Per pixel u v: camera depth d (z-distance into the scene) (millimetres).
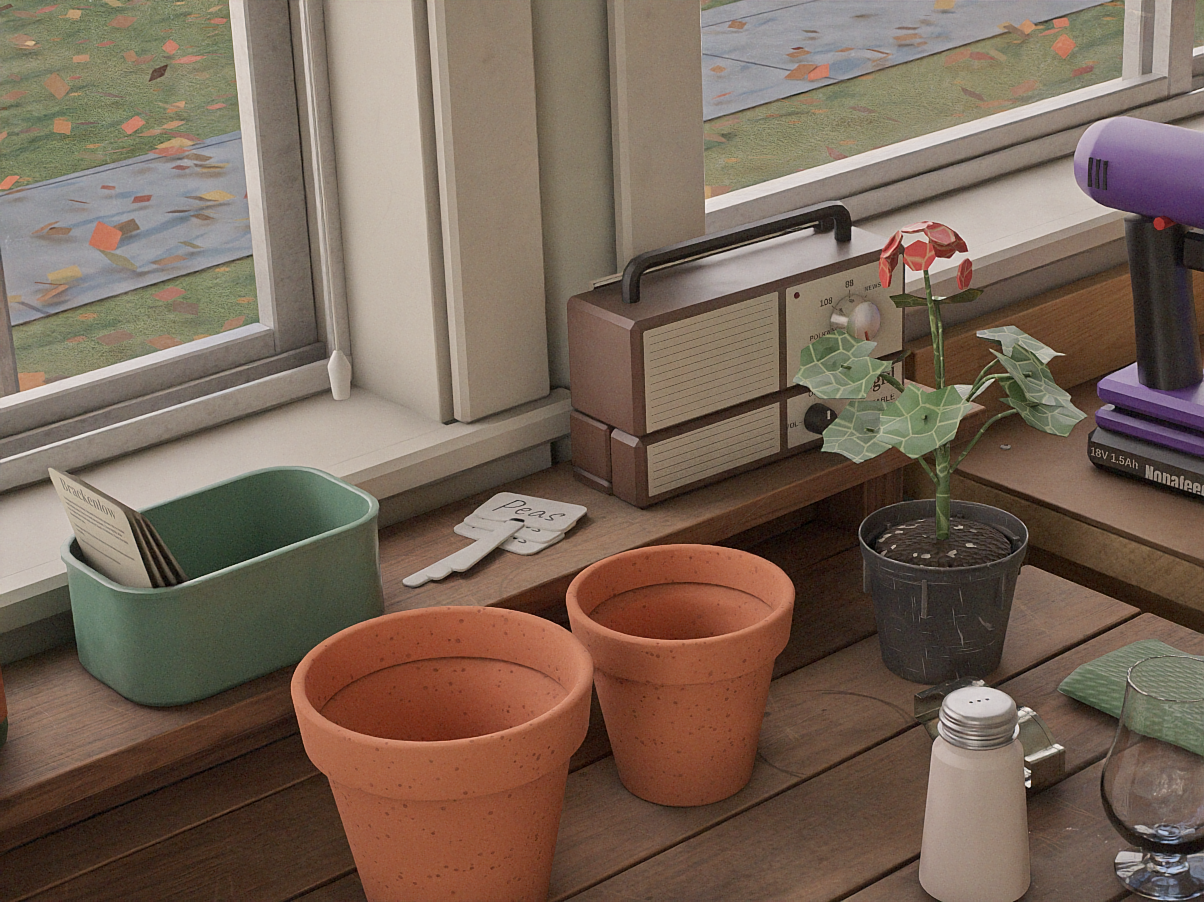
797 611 1582
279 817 1374
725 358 1493
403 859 1212
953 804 1240
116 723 1273
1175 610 1654
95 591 1281
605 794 1384
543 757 1190
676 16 1535
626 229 1561
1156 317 1659
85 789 1240
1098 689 1446
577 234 1554
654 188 1564
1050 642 1530
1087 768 1389
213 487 1374
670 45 1539
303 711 1200
